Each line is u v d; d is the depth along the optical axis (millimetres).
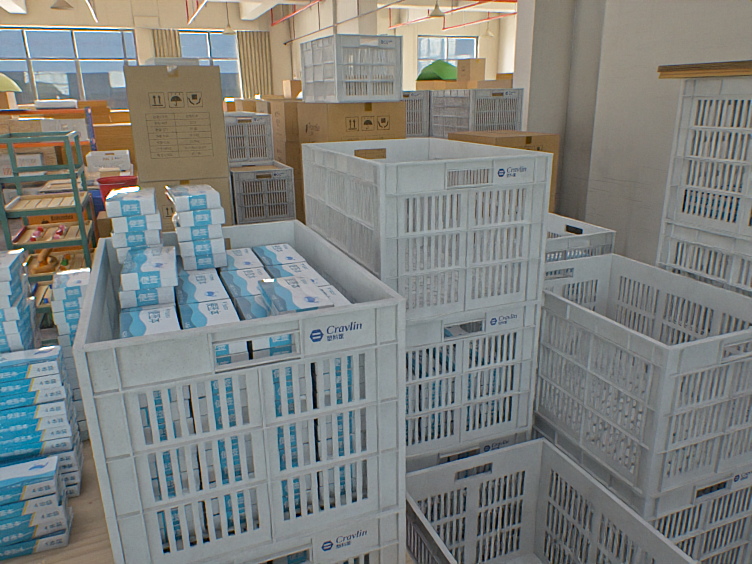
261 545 837
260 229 1300
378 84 3364
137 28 12315
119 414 713
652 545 1151
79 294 1320
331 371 805
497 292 1455
